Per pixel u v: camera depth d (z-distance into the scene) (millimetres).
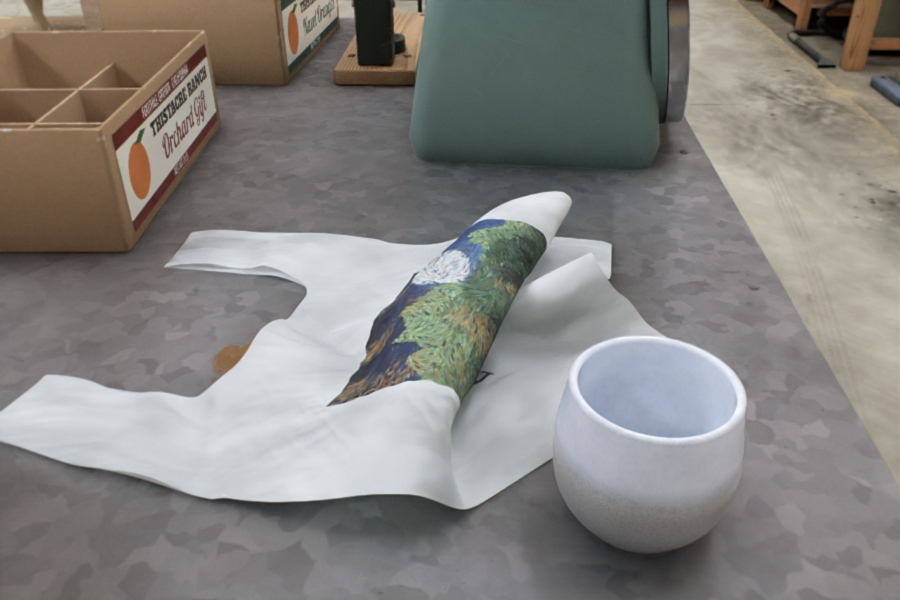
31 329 531
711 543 374
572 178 735
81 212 602
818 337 2012
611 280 579
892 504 394
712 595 350
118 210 601
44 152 576
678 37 689
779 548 372
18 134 569
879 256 2364
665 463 320
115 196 595
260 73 972
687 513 332
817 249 2403
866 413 1763
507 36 708
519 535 379
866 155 3029
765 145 3123
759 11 5074
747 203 2679
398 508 394
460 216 670
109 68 812
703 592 351
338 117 881
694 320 534
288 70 983
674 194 704
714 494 333
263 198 703
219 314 545
